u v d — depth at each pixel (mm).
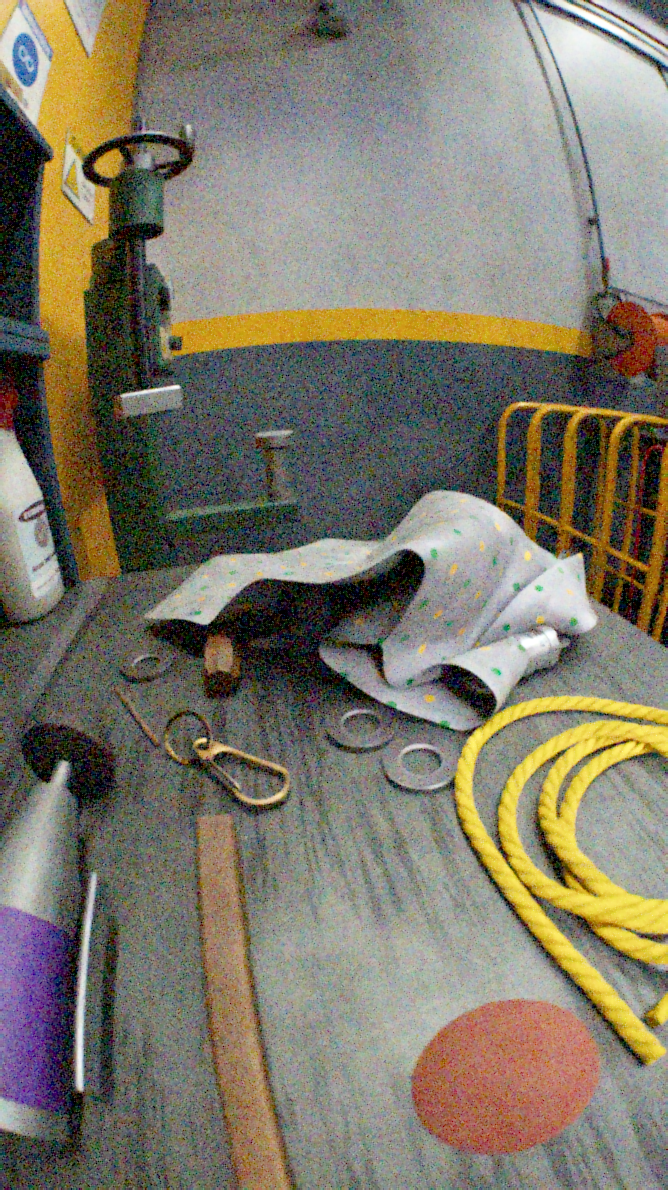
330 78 959
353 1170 52
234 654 302
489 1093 72
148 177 372
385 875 166
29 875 119
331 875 168
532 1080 73
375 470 1686
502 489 1730
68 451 800
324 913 151
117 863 170
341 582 252
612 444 1061
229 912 130
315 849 182
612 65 851
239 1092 72
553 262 1437
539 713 251
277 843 185
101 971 107
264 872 171
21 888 112
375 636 272
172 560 853
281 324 1410
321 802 207
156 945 134
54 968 96
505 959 122
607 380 1692
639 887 134
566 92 973
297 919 149
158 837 187
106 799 207
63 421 770
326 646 292
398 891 158
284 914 151
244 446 1562
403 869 168
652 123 1055
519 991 109
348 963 130
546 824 167
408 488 1738
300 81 953
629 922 112
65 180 571
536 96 1031
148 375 505
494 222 1340
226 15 681
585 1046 79
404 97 1035
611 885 129
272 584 304
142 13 535
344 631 283
